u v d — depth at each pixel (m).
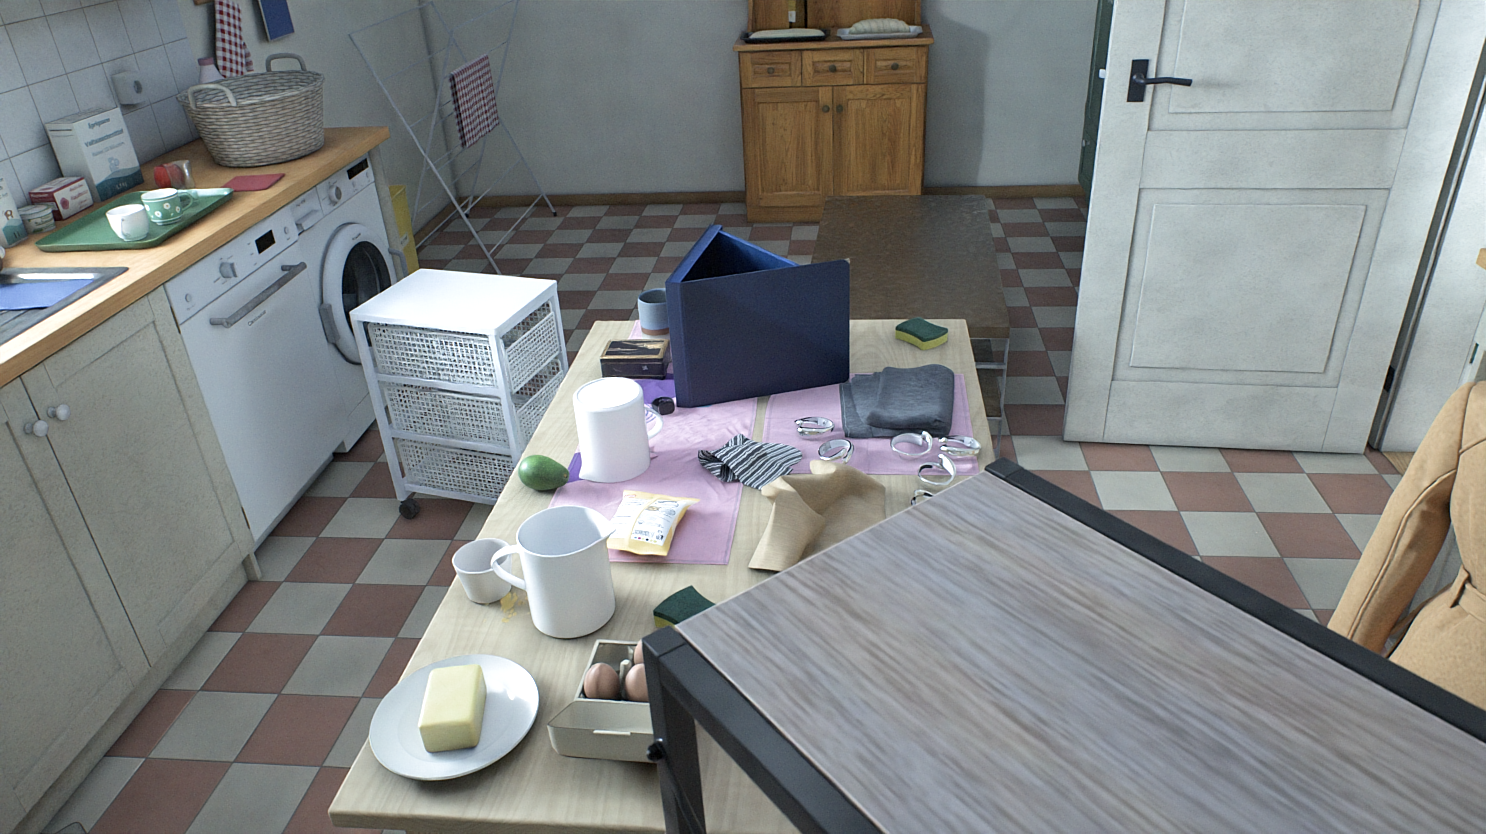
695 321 1.779
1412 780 0.465
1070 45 4.827
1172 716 0.505
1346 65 2.480
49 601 2.003
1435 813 0.449
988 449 1.685
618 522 1.484
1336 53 2.471
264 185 2.784
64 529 2.031
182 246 2.386
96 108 2.798
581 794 1.112
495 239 5.053
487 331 2.513
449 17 5.062
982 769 0.483
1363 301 2.750
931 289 3.090
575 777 1.133
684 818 0.628
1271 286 2.775
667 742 0.593
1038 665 0.541
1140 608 0.576
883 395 1.791
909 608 0.586
